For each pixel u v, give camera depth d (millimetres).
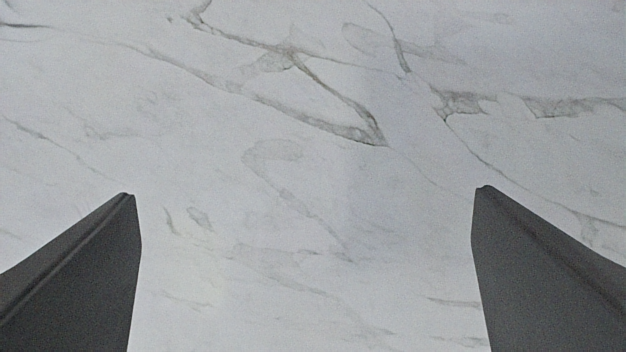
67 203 264
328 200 269
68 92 269
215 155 269
